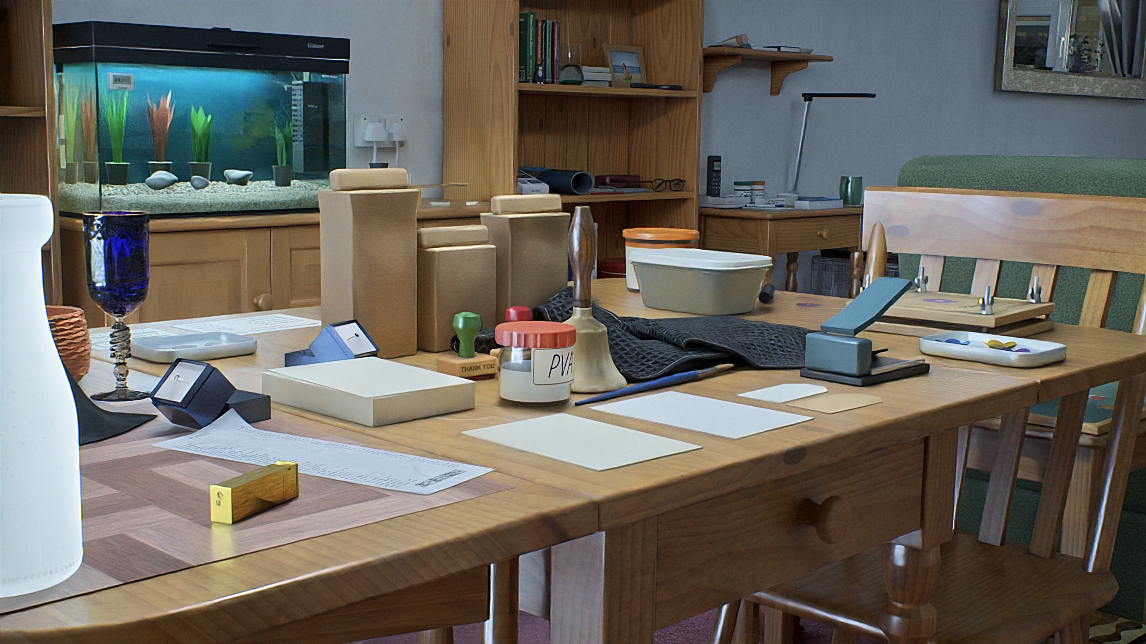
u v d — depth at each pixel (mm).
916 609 1265
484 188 3617
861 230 4666
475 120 3618
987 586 1604
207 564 702
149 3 3089
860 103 5217
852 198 4636
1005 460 1756
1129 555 2416
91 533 749
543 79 3631
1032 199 1771
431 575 745
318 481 865
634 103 4218
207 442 963
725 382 1226
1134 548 2409
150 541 736
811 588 1573
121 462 905
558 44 3768
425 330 1360
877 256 1901
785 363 1312
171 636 635
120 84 2632
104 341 1387
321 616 910
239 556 716
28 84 2669
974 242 1832
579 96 4071
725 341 1307
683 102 4079
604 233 4217
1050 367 1333
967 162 2541
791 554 1089
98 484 850
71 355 1142
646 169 4207
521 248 1428
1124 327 2378
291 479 819
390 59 3593
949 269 2593
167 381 1008
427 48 3678
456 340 1350
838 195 5179
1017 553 1717
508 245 1417
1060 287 2443
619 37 4167
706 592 1013
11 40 2705
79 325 1153
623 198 3858
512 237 1417
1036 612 1504
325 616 911
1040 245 1768
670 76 4106
